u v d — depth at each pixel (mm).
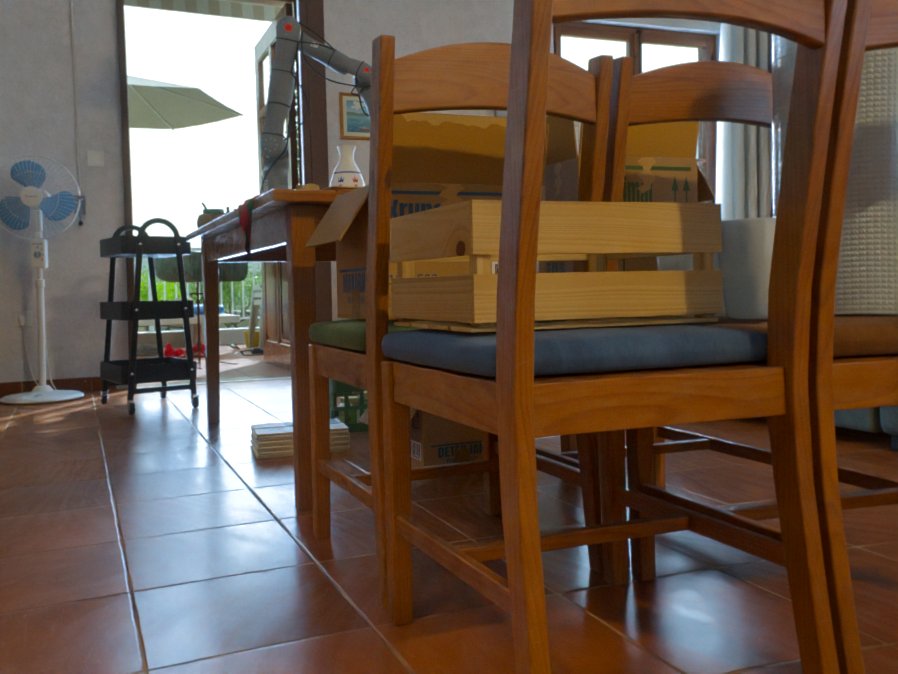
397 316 1314
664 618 1323
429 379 1170
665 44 6070
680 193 1835
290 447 2648
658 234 1178
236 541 1769
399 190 1559
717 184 6072
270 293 5881
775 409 1105
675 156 1829
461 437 2381
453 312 1125
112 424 3401
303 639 1272
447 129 1584
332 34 5096
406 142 1556
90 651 1262
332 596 1440
